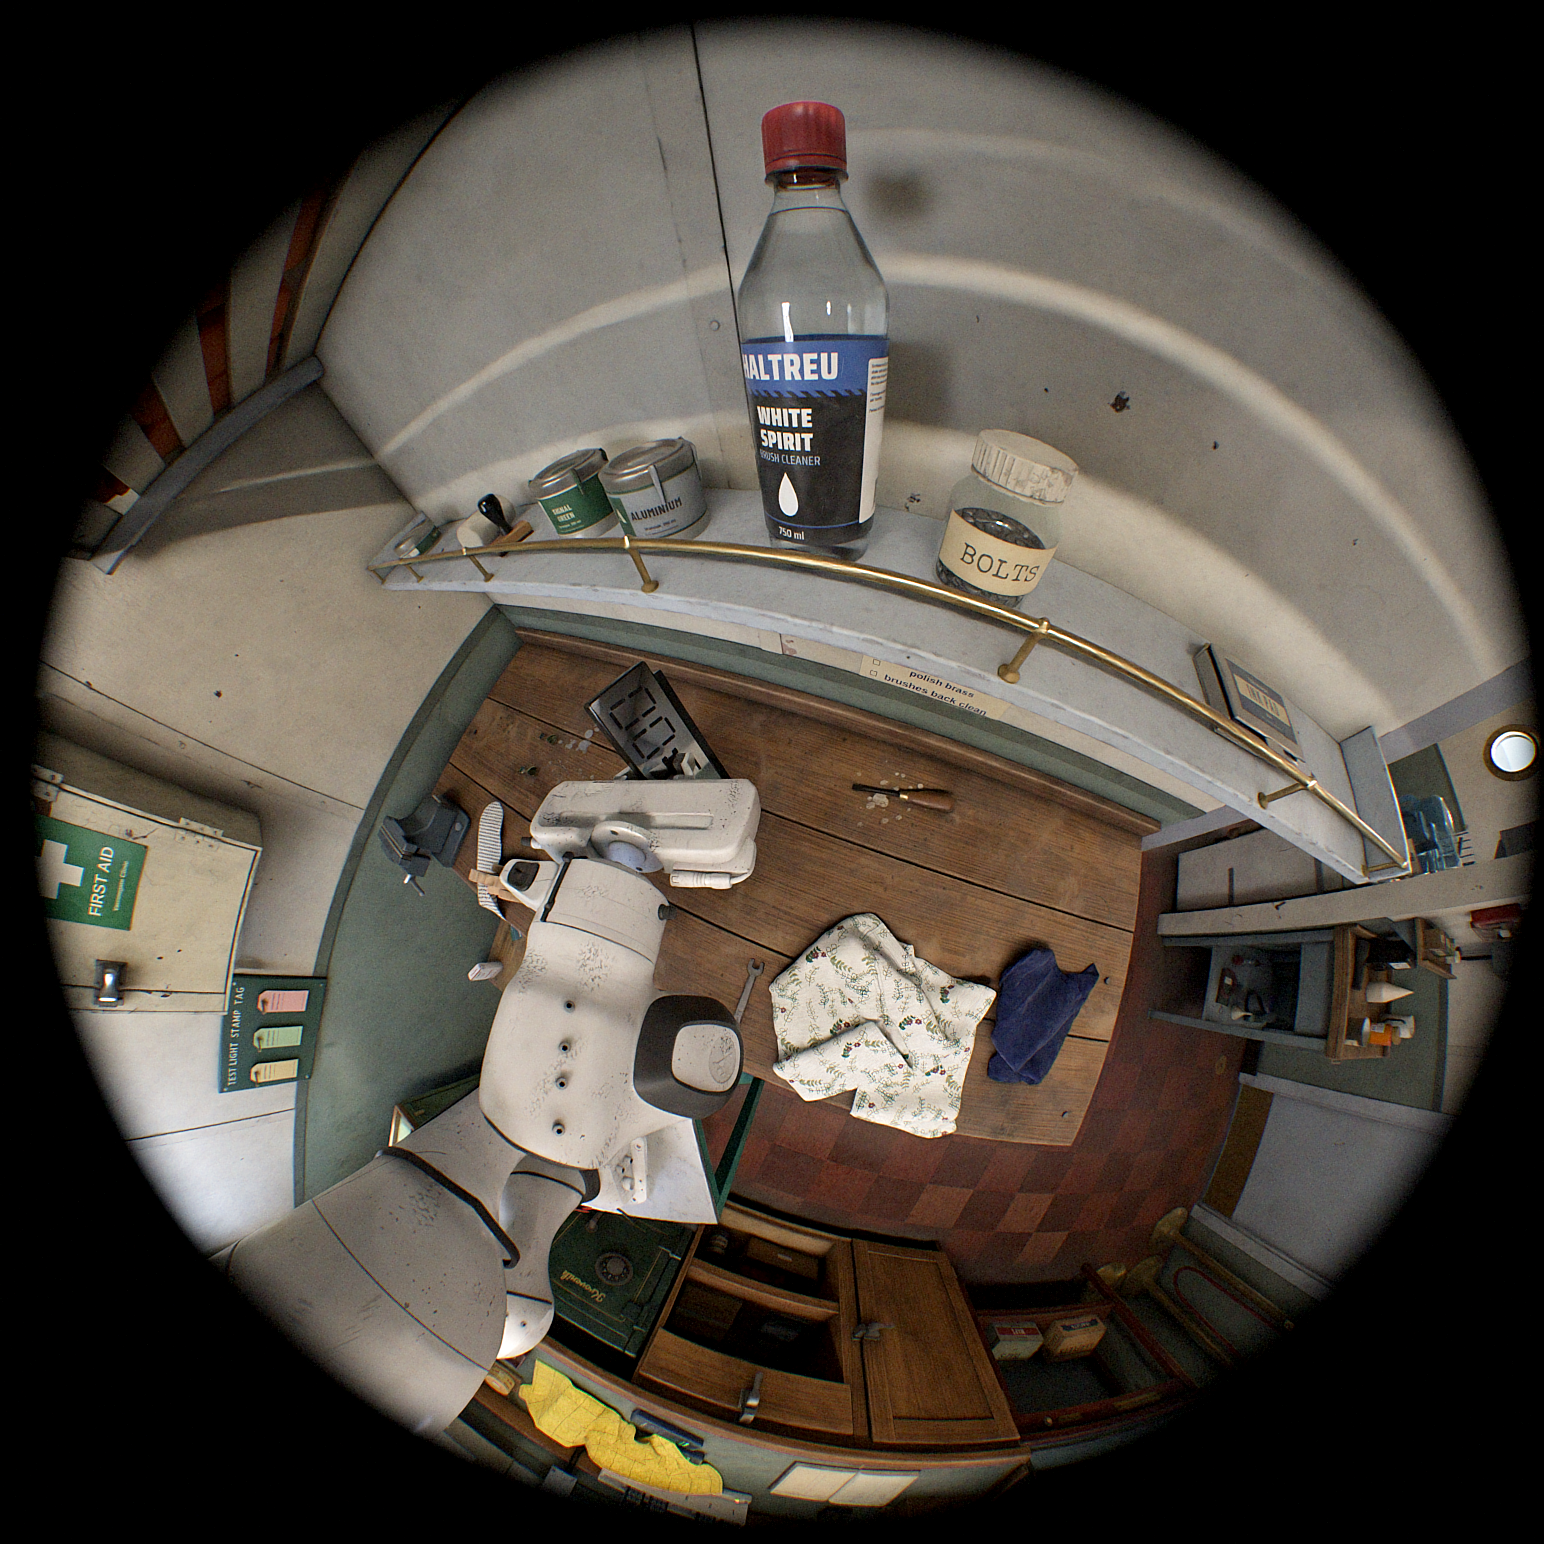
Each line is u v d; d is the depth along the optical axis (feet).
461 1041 2.575
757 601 0.692
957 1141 2.918
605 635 2.133
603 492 0.797
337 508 0.812
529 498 1.127
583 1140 0.340
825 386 0.354
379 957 1.703
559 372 0.587
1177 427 0.288
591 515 0.820
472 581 0.929
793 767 1.933
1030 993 1.313
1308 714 0.480
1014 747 1.581
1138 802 1.432
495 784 2.056
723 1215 2.474
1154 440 0.341
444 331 0.368
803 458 0.474
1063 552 0.701
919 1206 2.551
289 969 0.920
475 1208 0.185
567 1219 1.554
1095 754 1.322
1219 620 0.545
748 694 2.058
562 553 0.882
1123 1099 2.669
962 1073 1.252
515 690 2.369
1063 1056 1.207
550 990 0.460
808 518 0.588
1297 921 1.415
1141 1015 3.133
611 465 0.639
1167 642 0.604
